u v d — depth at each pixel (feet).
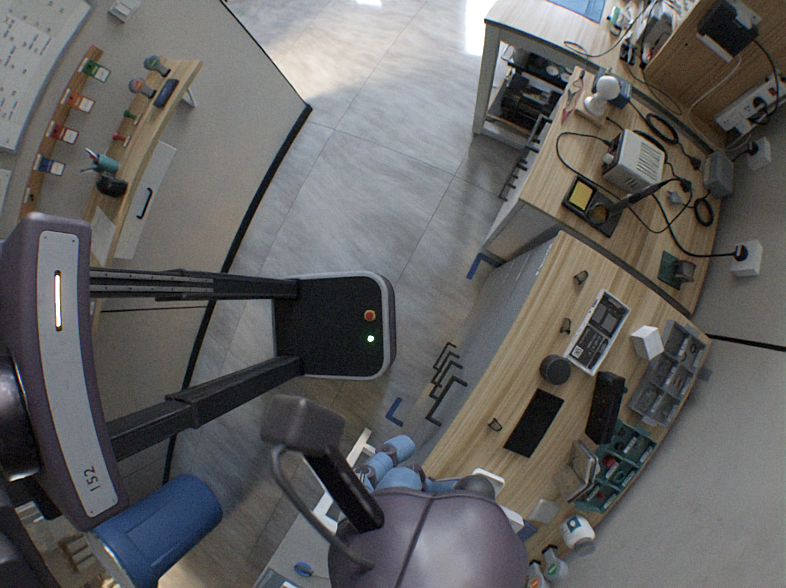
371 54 4.678
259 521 5.474
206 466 5.723
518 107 3.608
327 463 0.291
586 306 1.601
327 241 4.918
